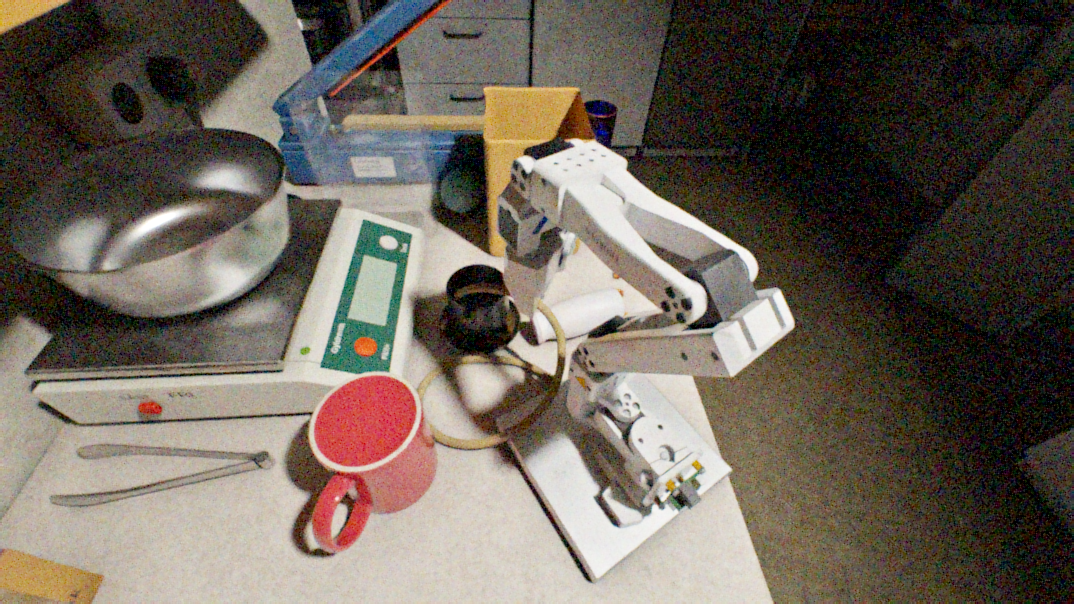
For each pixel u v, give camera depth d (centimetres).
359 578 34.1
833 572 115.1
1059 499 126.3
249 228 35.1
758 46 203.6
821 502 126.9
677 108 222.9
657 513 36.8
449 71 206.1
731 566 35.8
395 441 31.8
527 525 37.2
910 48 222.0
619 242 23.2
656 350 24.3
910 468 134.9
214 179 45.4
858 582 113.8
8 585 26.8
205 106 62.9
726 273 21.5
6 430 36.3
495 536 36.5
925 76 194.8
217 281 35.2
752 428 141.5
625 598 34.0
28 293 38.4
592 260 59.5
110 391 36.4
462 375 46.6
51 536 34.9
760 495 127.5
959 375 159.2
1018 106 176.5
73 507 36.4
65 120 41.4
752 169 247.0
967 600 112.1
